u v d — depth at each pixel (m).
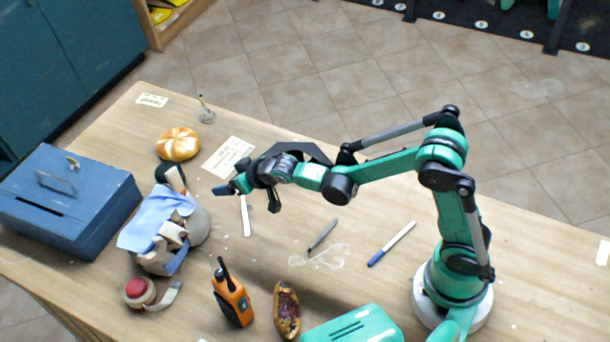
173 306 1.028
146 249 0.986
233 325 0.992
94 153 1.317
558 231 1.068
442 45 2.939
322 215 1.140
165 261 1.022
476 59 2.838
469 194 0.653
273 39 3.100
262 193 1.192
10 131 2.369
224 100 2.784
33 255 1.132
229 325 0.993
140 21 2.967
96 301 1.048
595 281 0.992
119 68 2.829
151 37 3.027
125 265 1.097
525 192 2.248
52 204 1.100
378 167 0.790
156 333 0.994
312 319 0.988
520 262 1.030
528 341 0.929
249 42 3.100
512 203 2.217
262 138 1.305
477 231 0.701
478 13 3.092
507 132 2.478
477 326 0.926
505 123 2.517
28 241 1.157
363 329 0.505
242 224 1.141
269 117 2.673
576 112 2.527
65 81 2.546
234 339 0.974
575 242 1.049
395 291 1.011
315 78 2.841
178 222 1.019
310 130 2.590
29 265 1.116
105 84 2.802
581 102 2.567
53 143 2.674
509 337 0.936
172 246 1.033
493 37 2.949
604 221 2.125
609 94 2.587
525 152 2.391
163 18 3.066
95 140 1.347
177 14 3.108
